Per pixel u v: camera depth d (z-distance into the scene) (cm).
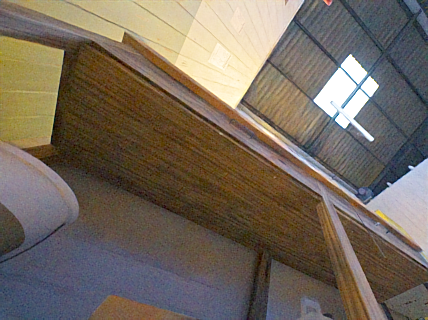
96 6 44.7
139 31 58.4
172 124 44.1
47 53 42.6
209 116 47.1
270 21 150.0
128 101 41.3
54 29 31.3
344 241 40.5
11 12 26.3
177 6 64.4
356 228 63.3
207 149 47.6
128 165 49.9
